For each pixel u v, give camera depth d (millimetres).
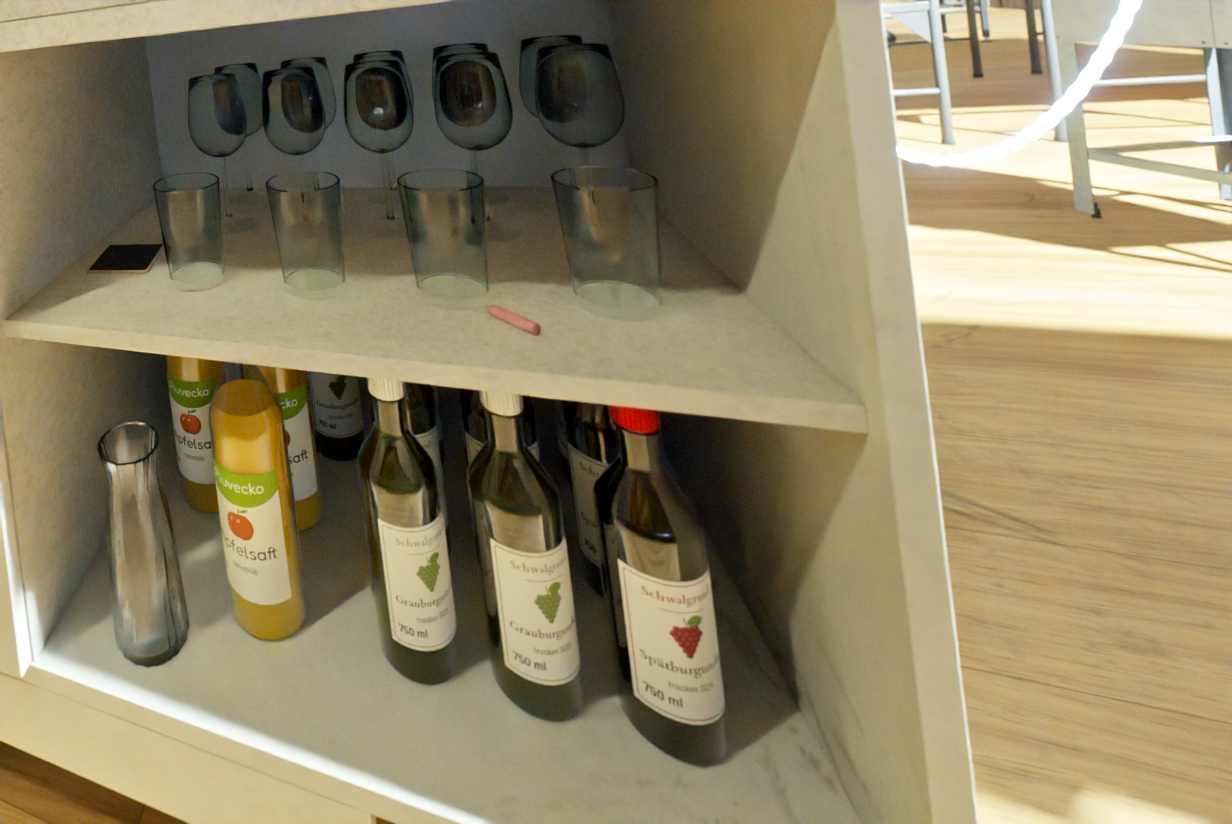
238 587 652
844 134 383
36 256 732
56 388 739
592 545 643
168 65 1074
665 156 686
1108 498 890
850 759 462
